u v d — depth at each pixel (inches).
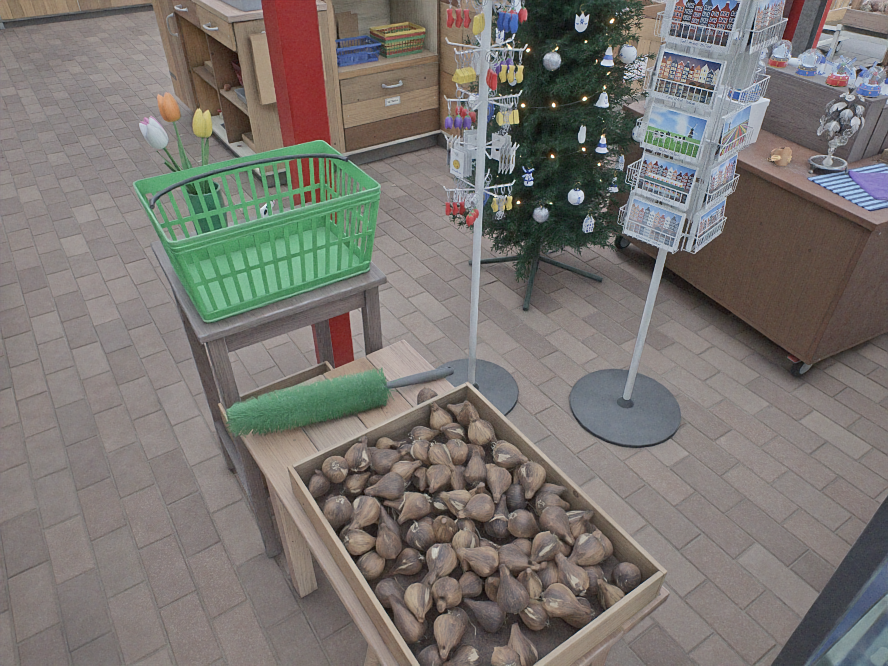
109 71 207.98
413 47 146.84
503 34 83.47
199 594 66.96
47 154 155.76
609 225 101.06
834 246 79.86
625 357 96.78
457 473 45.53
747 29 54.12
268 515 66.20
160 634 63.52
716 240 96.46
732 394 90.53
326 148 59.14
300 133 64.49
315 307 55.51
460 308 106.50
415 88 146.33
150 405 88.51
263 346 98.78
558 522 40.78
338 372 57.35
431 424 50.13
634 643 62.95
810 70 88.92
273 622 64.49
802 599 66.56
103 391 90.69
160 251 59.90
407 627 36.82
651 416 86.13
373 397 53.33
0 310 105.72
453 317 104.53
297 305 53.32
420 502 42.07
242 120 148.02
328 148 58.78
